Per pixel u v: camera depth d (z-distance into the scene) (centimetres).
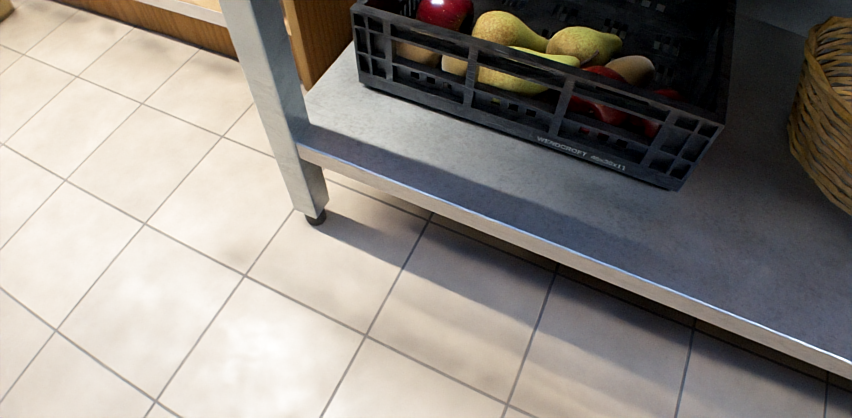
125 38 102.3
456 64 57.3
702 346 62.9
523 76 49.8
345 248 72.4
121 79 94.8
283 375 62.2
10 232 74.9
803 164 53.9
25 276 70.4
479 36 58.7
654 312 65.9
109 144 85.0
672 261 48.2
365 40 57.3
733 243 49.1
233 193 78.4
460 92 56.9
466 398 60.2
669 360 62.1
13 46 103.1
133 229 74.9
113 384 61.4
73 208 77.3
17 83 95.7
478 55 50.7
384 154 56.6
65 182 80.4
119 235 74.3
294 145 57.7
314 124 59.4
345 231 74.1
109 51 100.0
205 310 67.3
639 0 65.8
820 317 44.2
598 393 60.1
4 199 78.7
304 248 72.5
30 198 78.7
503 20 58.0
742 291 46.1
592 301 67.0
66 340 64.7
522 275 69.5
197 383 61.6
